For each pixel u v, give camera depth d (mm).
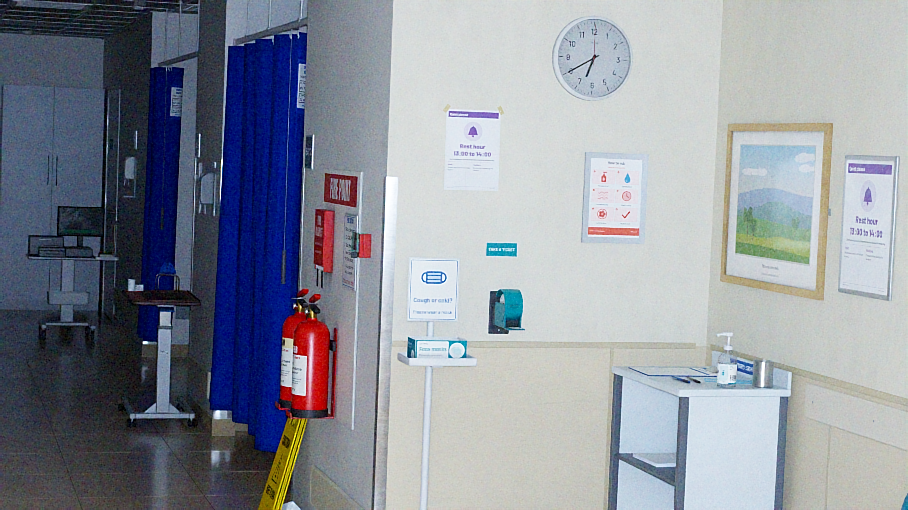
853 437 5645
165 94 12761
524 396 6540
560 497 6611
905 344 5354
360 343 6667
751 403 5964
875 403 5490
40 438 9824
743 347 6427
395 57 6305
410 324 6393
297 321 7162
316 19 7578
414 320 6220
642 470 6218
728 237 6549
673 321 6693
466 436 6486
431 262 6223
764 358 6262
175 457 9404
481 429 6501
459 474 6488
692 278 6703
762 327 6283
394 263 6357
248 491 8567
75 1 12804
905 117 5381
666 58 6607
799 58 6054
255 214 8969
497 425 6518
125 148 15268
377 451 6389
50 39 17391
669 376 6222
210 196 10210
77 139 16950
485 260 6458
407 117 6334
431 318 6237
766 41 6300
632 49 6565
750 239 6372
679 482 5898
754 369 6027
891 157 5438
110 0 12578
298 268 8390
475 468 6505
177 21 13585
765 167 6268
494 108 6426
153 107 12960
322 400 6966
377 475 6396
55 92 16859
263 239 8938
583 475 6631
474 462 6502
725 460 5951
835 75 5808
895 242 5422
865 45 5624
